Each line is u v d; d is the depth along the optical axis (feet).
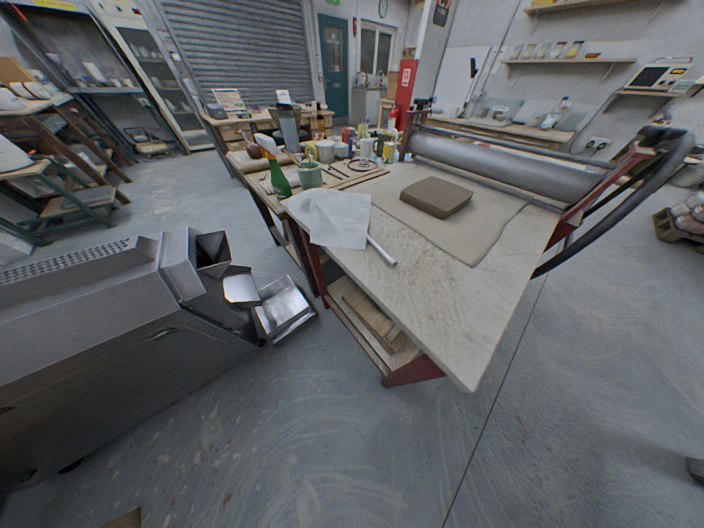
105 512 2.002
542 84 5.770
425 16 5.965
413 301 0.988
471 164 2.007
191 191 7.260
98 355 1.420
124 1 6.767
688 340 3.585
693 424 2.686
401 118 8.257
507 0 5.511
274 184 1.952
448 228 1.476
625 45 4.515
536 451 2.438
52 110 5.654
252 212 6.325
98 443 2.117
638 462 2.396
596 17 4.620
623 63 4.641
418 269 1.154
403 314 0.932
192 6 8.539
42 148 6.108
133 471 2.210
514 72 6.091
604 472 2.325
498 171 1.849
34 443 1.602
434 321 0.911
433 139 2.236
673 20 4.000
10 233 4.465
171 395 2.350
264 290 3.595
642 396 2.910
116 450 2.326
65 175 6.190
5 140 4.048
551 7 4.750
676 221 5.861
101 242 5.024
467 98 7.309
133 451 2.324
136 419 2.245
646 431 2.615
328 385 2.882
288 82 12.648
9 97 4.274
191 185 7.630
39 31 6.651
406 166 2.483
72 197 4.700
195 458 2.299
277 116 3.003
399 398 2.794
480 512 2.079
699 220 5.326
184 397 2.721
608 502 2.158
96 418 1.842
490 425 2.608
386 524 2.004
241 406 2.669
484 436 2.525
